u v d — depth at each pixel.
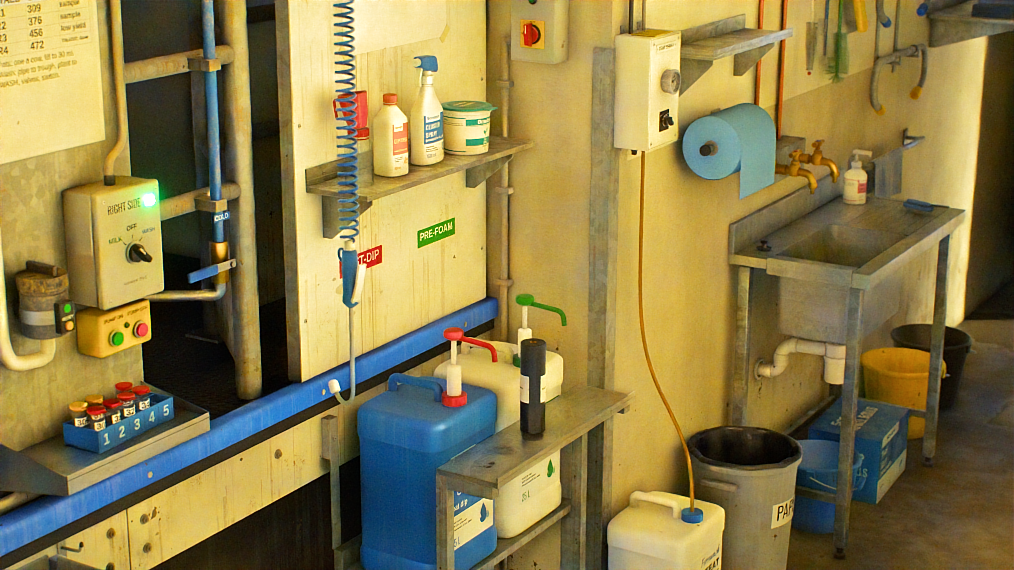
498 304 4.474
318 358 3.852
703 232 4.757
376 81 3.882
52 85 3.047
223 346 4.209
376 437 3.854
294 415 3.788
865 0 5.617
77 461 3.067
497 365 4.156
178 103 4.903
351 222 3.742
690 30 4.471
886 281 5.030
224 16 3.573
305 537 4.347
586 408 4.120
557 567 4.584
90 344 3.182
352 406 4.001
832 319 4.873
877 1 5.552
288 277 3.757
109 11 3.144
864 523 5.253
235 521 3.680
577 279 4.323
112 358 3.294
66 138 3.096
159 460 3.397
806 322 4.920
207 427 3.294
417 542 3.872
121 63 3.164
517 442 3.902
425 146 3.913
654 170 4.421
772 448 4.834
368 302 3.991
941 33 6.252
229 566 4.091
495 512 4.140
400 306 4.112
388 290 4.056
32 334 3.011
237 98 3.621
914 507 5.372
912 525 5.240
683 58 4.385
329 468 3.958
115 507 3.324
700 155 4.453
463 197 4.286
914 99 6.238
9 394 3.075
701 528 4.407
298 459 3.846
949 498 5.442
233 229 3.708
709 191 4.749
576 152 4.233
